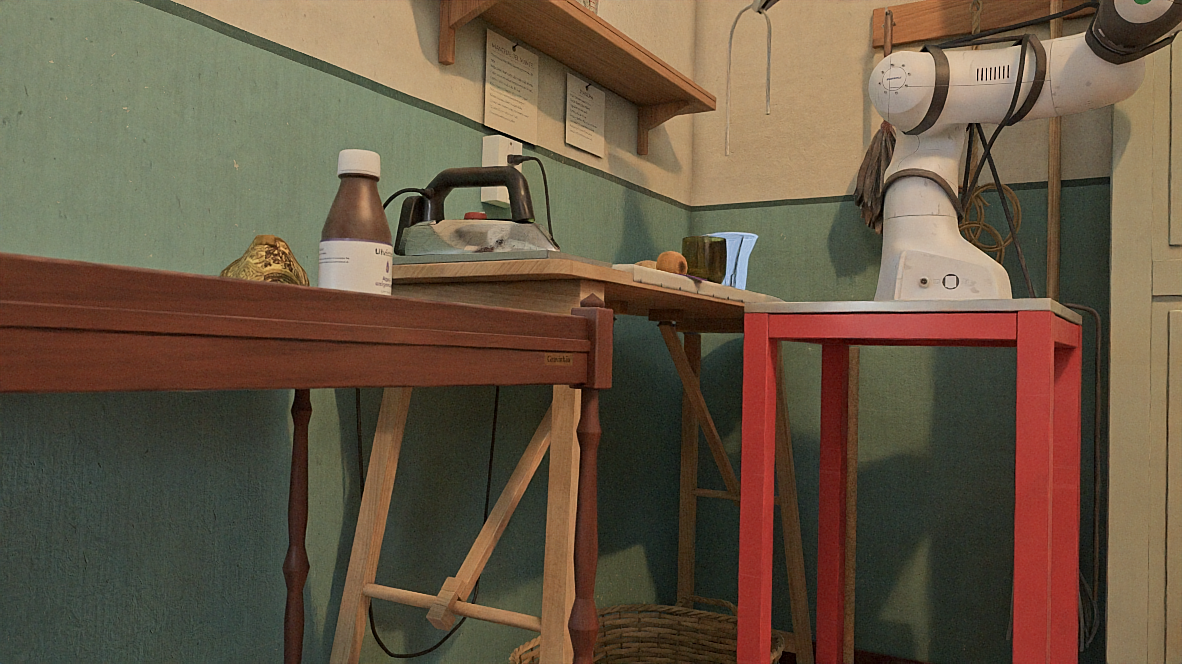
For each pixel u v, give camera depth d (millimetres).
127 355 489
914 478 2030
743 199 2263
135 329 491
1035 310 1149
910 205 1375
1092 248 1868
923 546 2015
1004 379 1943
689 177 2325
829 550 1638
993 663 1934
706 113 2323
